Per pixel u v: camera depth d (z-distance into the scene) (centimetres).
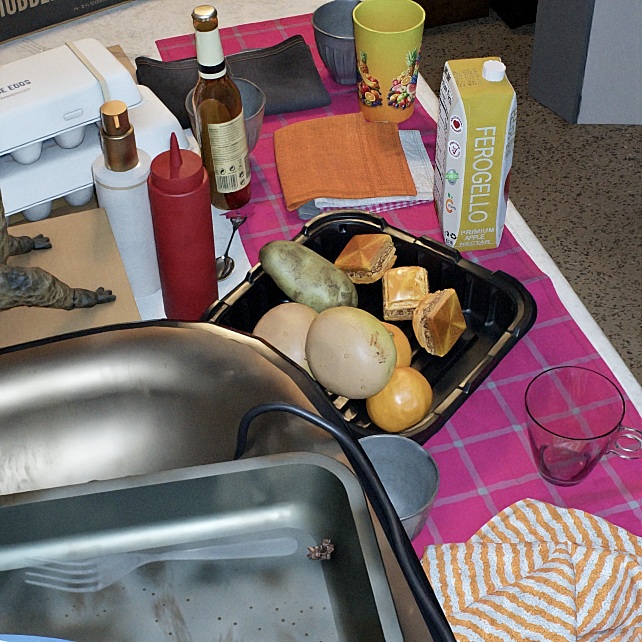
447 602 95.9
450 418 113.6
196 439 90.9
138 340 91.4
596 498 106.8
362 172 137.2
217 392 89.5
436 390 116.0
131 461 91.7
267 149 143.4
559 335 121.1
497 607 92.8
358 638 72.8
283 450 84.8
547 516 103.5
